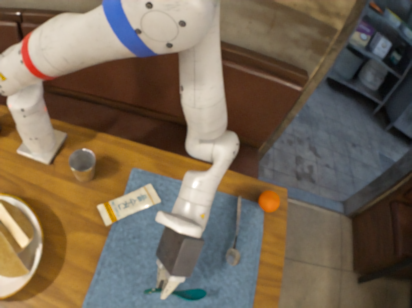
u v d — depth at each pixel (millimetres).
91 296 551
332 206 1457
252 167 1078
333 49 668
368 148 1766
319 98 2060
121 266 592
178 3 192
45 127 671
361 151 1741
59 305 538
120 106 1226
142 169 744
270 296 552
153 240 630
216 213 672
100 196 694
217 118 375
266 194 657
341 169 1628
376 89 1990
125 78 1018
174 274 462
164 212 462
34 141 686
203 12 196
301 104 912
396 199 1000
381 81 1818
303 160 1657
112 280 573
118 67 980
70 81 1129
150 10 208
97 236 635
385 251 959
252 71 798
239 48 810
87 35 275
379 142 1822
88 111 1215
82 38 283
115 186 712
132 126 1174
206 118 371
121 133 1150
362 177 1594
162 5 199
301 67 784
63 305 539
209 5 200
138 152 774
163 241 531
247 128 1020
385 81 1892
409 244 833
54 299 545
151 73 956
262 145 1120
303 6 608
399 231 891
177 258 459
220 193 704
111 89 1096
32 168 732
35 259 564
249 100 900
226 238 635
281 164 1630
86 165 737
